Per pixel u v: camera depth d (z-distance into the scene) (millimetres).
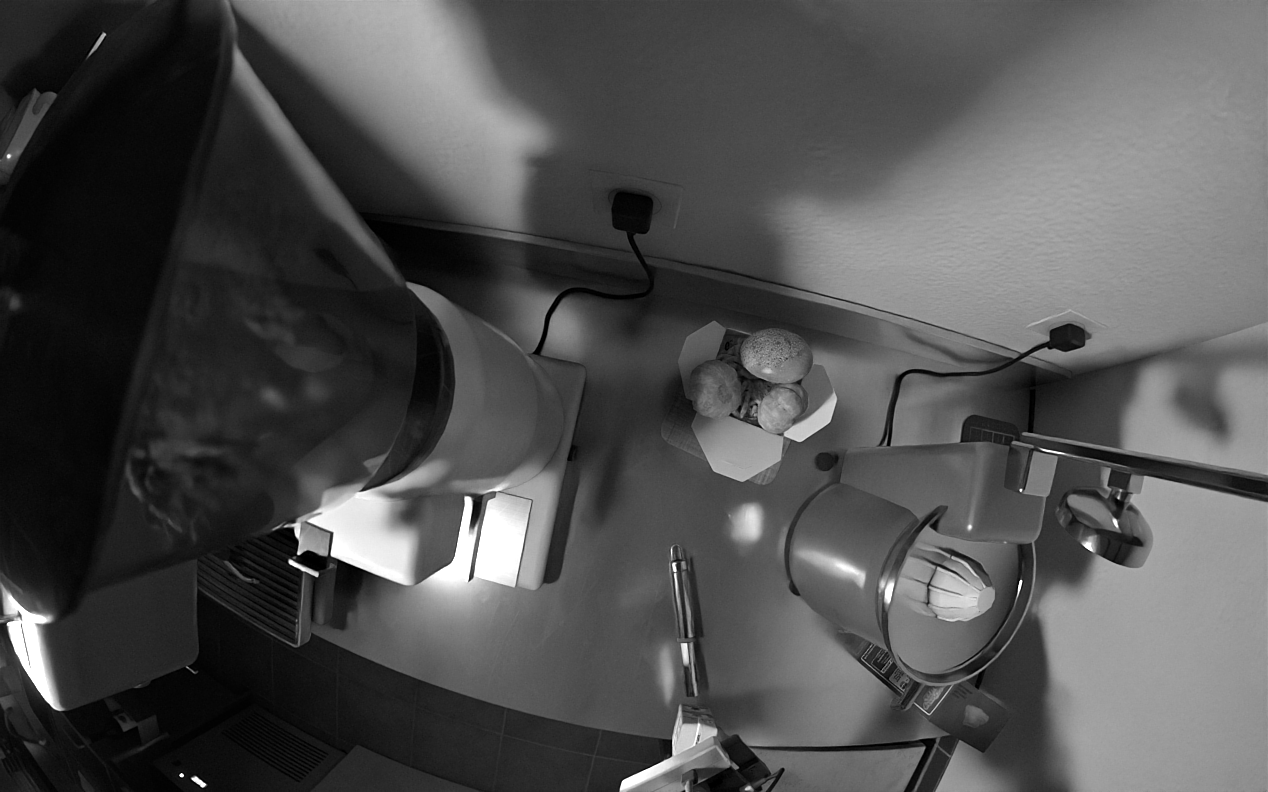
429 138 377
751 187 369
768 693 552
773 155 320
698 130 313
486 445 315
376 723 1304
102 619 160
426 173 443
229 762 848
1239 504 198
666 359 631
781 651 563
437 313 284
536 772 1289
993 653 322
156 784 558
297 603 455
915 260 406
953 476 348
